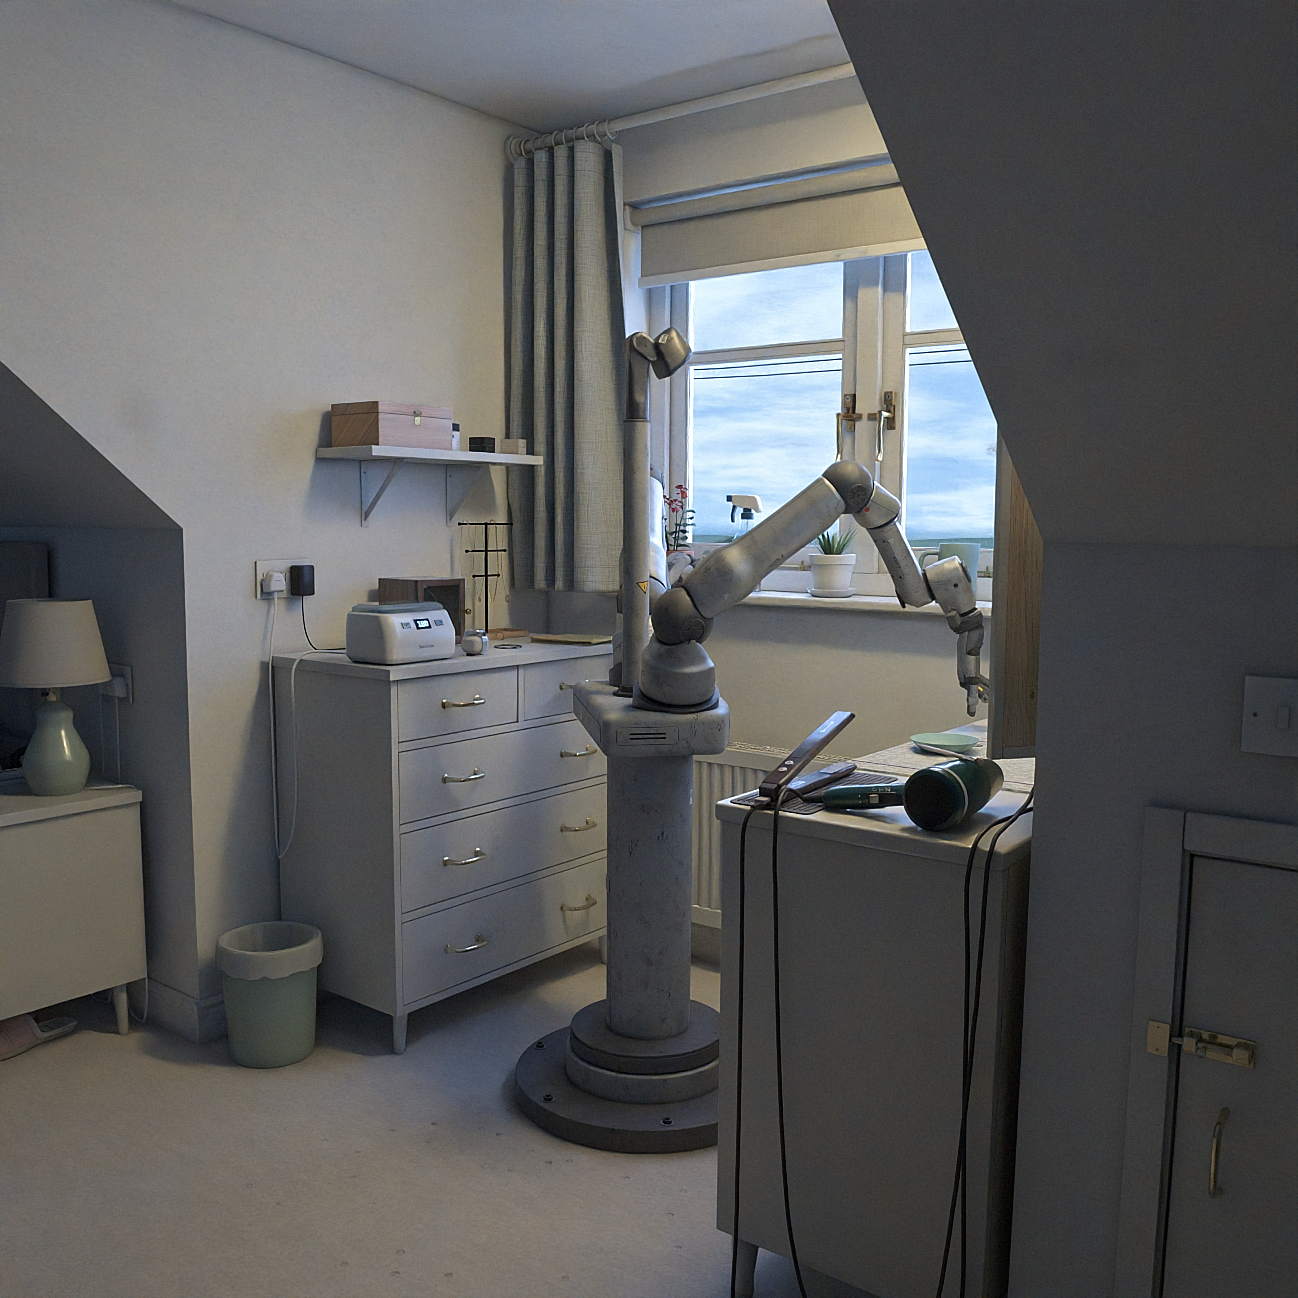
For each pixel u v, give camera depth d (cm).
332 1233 198.3
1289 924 134.5
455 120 313.2
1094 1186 150.0
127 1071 256.0
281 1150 224.8
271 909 285.0
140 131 246.4
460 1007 293.6
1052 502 141.7
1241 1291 140.0
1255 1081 137.7
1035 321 120.6
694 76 293.0
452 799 271.4
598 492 316.9
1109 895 146.4
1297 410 116.1
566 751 300.6
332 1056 265.4
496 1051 269.2
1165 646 140.4
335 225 286.2
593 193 310.6
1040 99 100.7
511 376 330.6
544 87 301.2
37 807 252.7
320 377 286.1
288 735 278.0
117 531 277.3
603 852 314.3
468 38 269.8
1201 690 138.3
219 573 268.5
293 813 279.1
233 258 265.6
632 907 240.2
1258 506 128.6
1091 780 146.8
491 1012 290.8
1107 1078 148.1
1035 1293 155.6
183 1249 192.7
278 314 275.8
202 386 262.0
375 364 298.5
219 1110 239.7
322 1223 201.1
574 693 261.5
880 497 220.1
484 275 325.1
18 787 271.3
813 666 301.7
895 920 159.8
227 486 268.6
